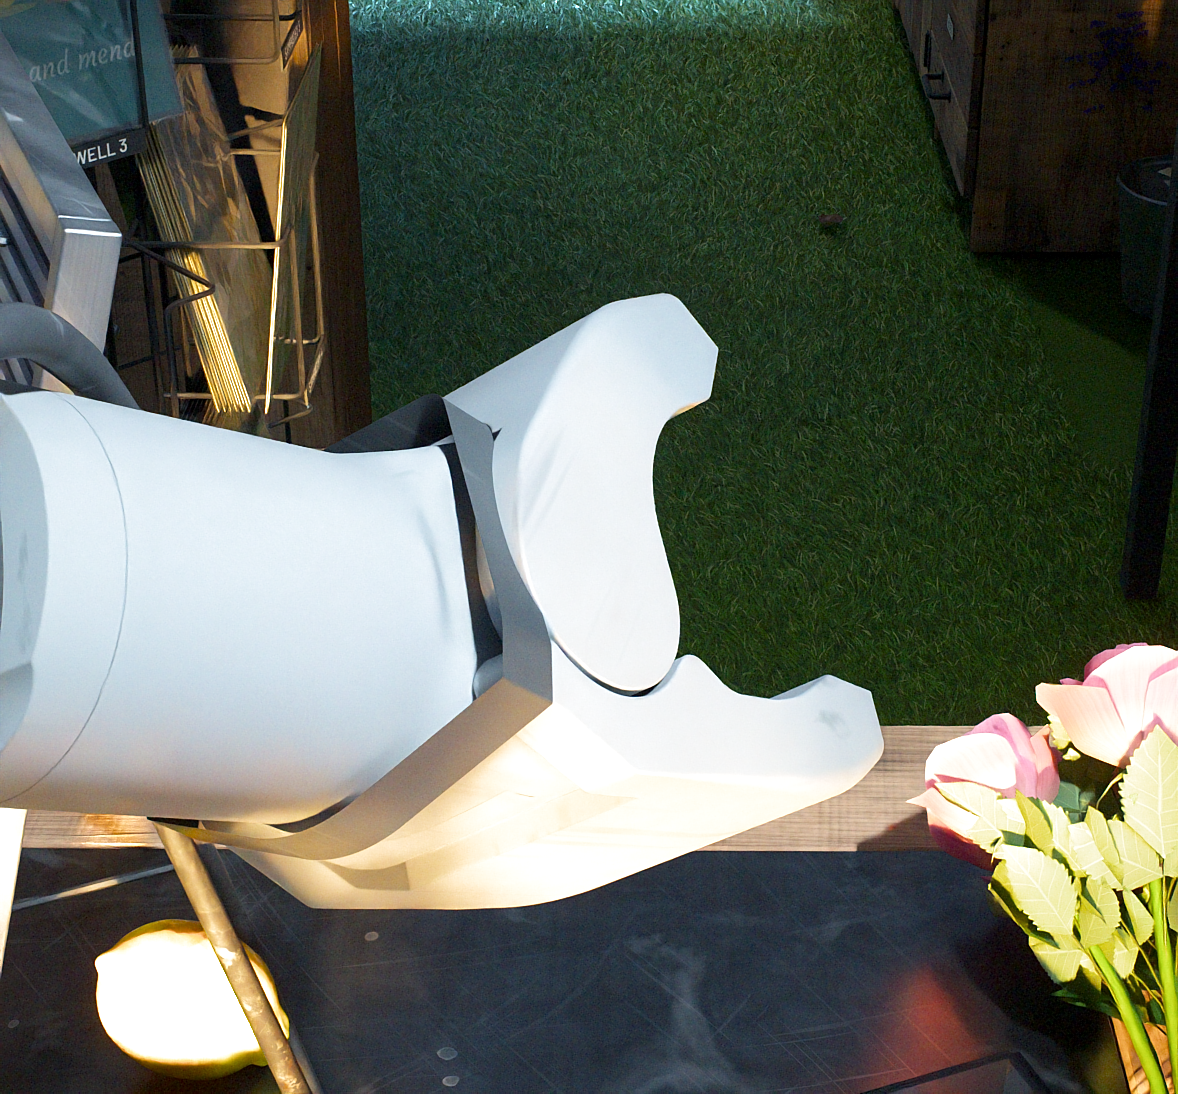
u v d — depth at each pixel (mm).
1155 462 2833
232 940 670
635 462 436
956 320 3674
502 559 397
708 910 1014
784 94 4557
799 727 446
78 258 450
